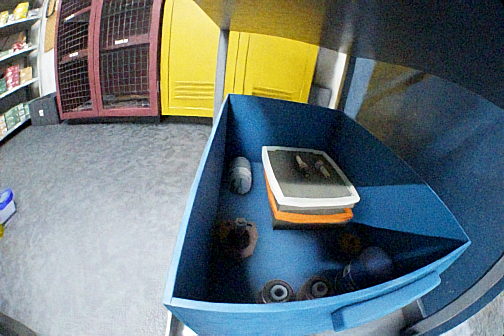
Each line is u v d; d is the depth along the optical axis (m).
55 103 0.848
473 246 0.151
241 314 0.075
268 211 0.402
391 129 0.466
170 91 0.899
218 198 0.417
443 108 0.262
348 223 0.391
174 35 0.730
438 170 0.289
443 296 0.182
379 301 0.084
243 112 0.475
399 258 0.227
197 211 0.148
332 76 0.980
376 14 0.100
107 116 0.968
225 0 0.157
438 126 0.285
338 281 0.253
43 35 0.660
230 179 0.413
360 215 0.364
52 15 0.565
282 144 0.531
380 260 0.208
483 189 0.153
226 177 0.485
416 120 0.360
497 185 0.114
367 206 0.344
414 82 0.347
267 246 0.327
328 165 0.460
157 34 0.695
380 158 0.316
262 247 0.324
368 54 0.313
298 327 0.122
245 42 0.775
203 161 0.176
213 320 0.086
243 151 0.540
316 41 0.369
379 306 0.081
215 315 0.077
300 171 0.398
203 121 1.064
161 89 0.882
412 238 0.210
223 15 0.236
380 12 0.092
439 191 0.281
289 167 0.423
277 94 0.935
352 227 0.381
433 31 0.066
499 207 0.102
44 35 0.667
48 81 0.989
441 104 0.266
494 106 0.106
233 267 0.283
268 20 0.247
